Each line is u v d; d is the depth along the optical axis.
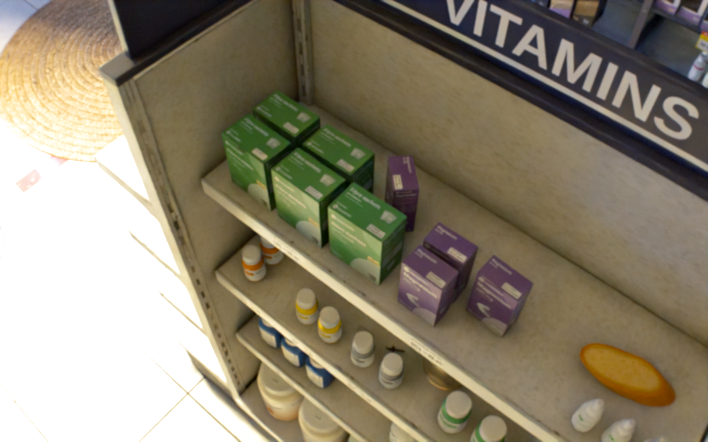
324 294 1.262
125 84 0.838
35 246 2.194
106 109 2.620
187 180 1.071
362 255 0.935
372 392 1.140
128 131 0.912
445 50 0.877
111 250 2.198
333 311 1.153
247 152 0.973
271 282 1.274
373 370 1.166
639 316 0.947
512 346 0.912
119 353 1.960
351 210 0.904
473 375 0.883
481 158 0.995
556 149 0.878
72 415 1.825
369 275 0.963
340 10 0.989
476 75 0.889
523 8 0.767
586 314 0.947
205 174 1.104
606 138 0.787
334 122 1.178
